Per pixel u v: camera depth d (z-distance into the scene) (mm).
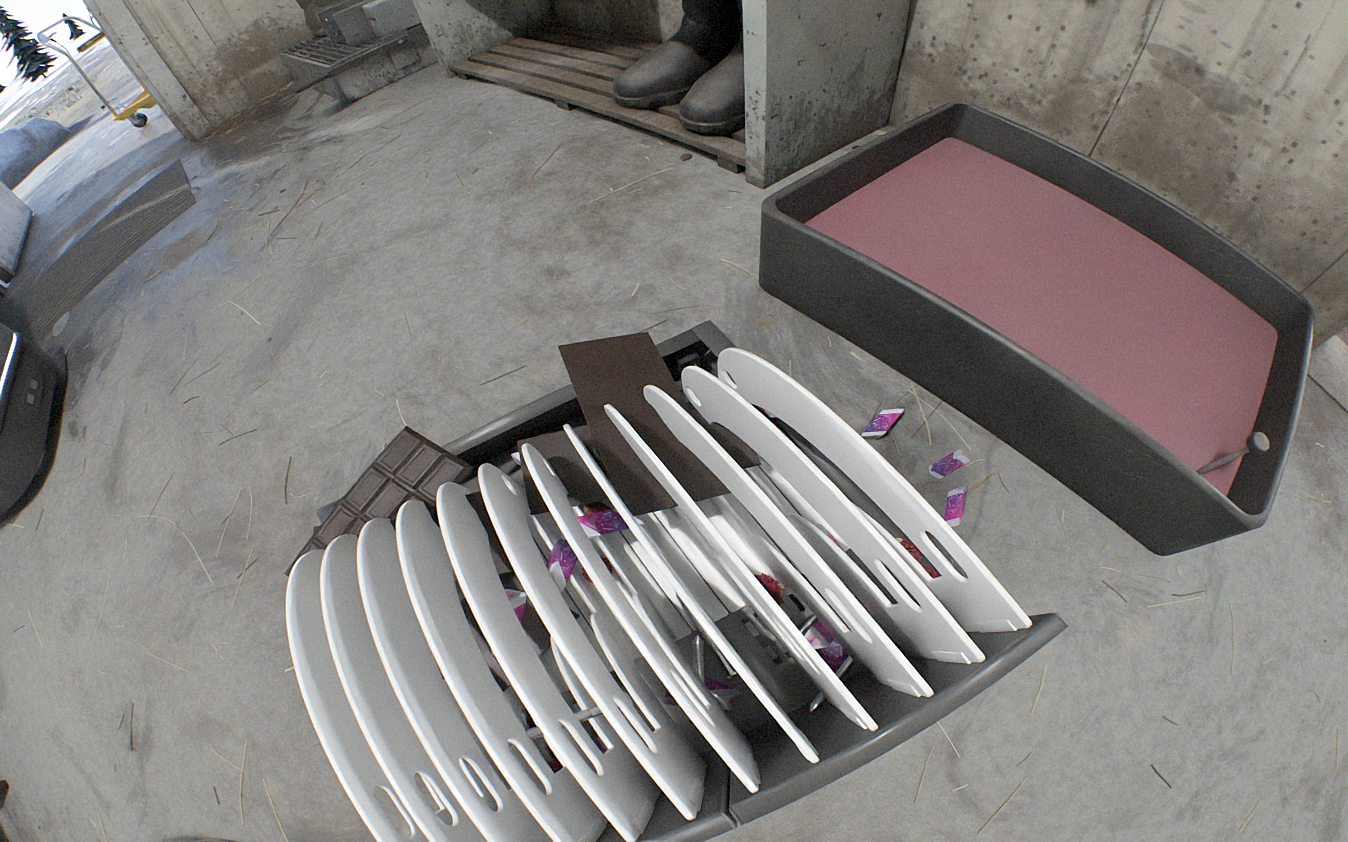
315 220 851
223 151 1125
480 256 747
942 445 563
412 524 336
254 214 902
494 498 325
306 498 580
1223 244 514
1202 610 438
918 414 582
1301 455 505
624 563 425
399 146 948
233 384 678
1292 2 222
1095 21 446
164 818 361
